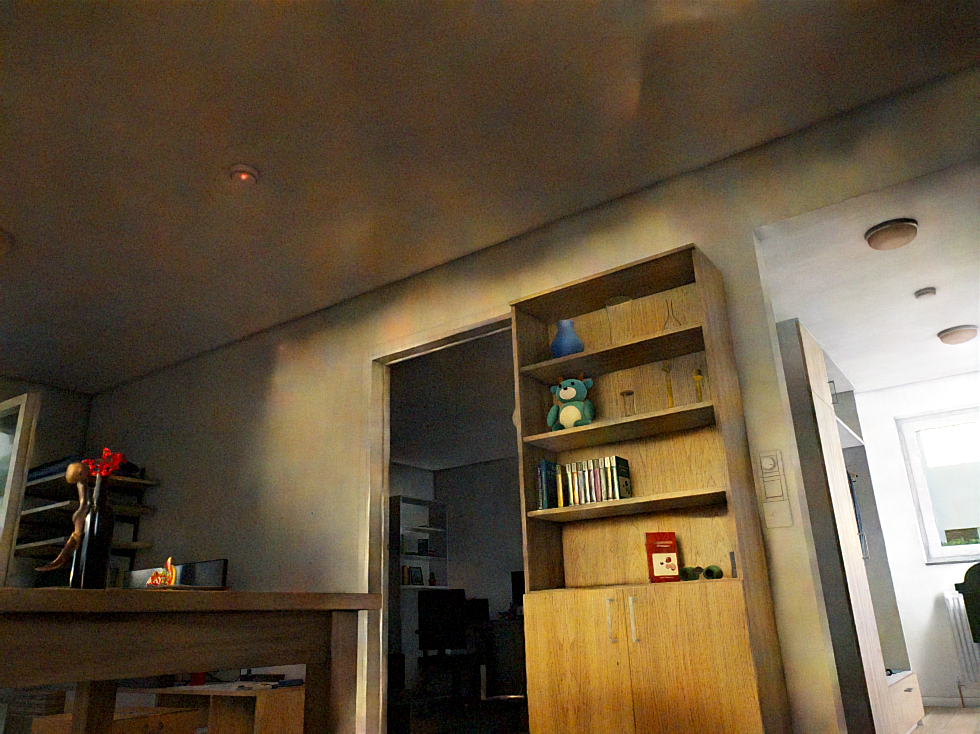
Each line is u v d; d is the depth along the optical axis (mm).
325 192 3140
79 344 4657
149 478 4883
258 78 2481
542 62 2457
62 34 2271
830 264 3963
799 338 3960
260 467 4241
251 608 1132
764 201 2862
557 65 2473
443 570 8208
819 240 3703
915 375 5904
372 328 3984
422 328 3765
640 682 2349
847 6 2276
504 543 8009
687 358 2841
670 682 2295
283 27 2276
